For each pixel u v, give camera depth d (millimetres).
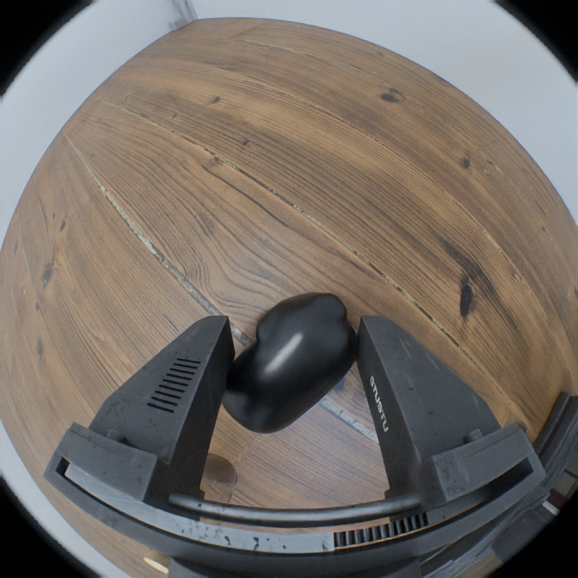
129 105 175
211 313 142
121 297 147
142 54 200
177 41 194
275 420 85
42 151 187
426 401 55
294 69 163
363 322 97
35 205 176
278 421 86
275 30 178
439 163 144
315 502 123
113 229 154
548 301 125
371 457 126
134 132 166
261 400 84
